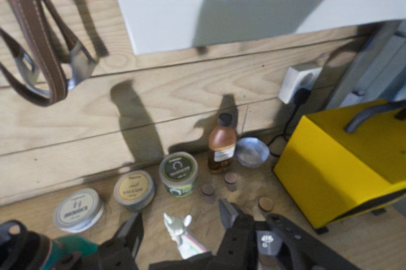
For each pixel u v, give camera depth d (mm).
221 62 376
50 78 207
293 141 392
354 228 406
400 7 165
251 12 125
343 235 396
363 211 409
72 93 325
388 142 289
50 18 248
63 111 343
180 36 121
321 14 144
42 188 473
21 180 431
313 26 149
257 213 432
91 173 490
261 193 471
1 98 298
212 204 452
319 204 358
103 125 393
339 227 408
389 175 245
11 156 378
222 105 466
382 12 163
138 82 349
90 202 423
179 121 458
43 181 455
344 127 313
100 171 496
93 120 377
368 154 272
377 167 254
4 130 336
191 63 358
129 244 107
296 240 80
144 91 367
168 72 354
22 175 422
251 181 498
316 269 64
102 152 449
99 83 327
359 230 403
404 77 1145
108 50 294
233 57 379
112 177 518
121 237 105
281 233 88
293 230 88
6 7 229
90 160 455
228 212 119
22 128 343
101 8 256
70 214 404
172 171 443
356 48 477
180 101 414
